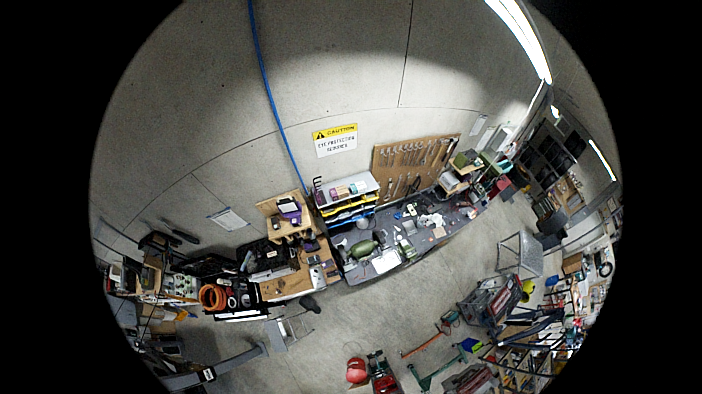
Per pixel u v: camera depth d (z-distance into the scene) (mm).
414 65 512
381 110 708
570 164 1164
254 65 311
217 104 346
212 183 600
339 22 280
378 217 1756
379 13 265
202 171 514
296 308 1872
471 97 770
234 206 814
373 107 677
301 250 1564
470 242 2444
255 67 319
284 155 713
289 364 1299
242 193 770
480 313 1323
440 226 1615
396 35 364
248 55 267
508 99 854
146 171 262
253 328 1570
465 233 2556
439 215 1640
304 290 1326
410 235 1629
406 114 780
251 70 321
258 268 1085
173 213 540
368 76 522
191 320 1269
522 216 2720
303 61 381
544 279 1604
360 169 1060
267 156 669
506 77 599
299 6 181
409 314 1833
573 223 1348
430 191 1851
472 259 2251
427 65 518
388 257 1486
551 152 1688
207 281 1182
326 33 309
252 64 304
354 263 1464
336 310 1895
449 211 1799
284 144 662
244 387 769
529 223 2579
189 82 202
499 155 2209
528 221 2618
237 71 294
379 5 231
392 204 1829
